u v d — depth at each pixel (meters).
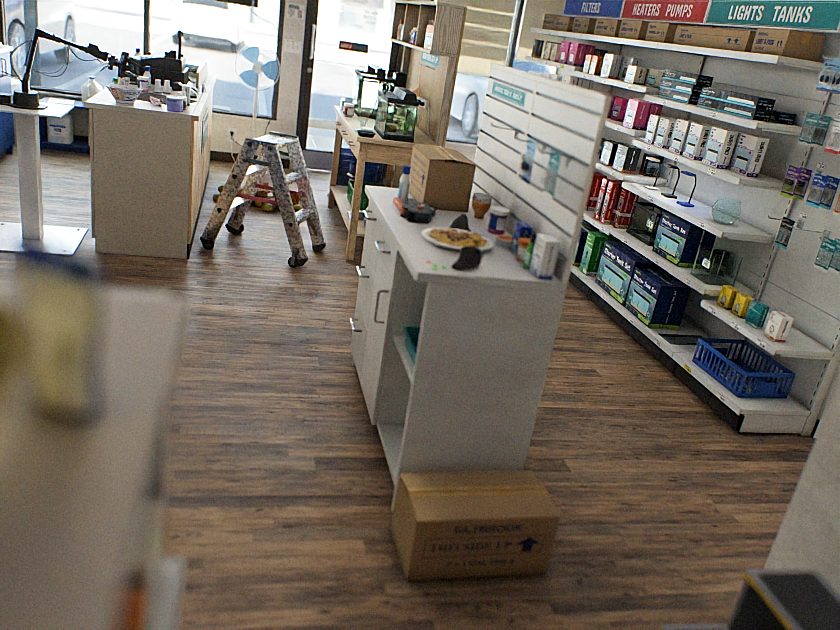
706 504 2.937
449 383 2.429
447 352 2.382
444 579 2.311
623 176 4.832
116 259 4.463
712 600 2.413
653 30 4.734
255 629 2.019
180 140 4.370
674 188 4.533
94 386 0.632
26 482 0.557
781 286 3.840
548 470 2.991
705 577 2.516
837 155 3.536
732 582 2.514
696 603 2.388
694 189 4.330
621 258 4.706
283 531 2.406
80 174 6.161
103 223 4.464
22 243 0.617
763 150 3.777
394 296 2.737
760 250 4.009
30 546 0.497
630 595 2.374
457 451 2.544
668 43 4.425
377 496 2.656
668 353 4.087
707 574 2.533
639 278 4.484
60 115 4.173
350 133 5.290
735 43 3.929
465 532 2.260
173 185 4.462
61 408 0.638
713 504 2.945
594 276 5.172
